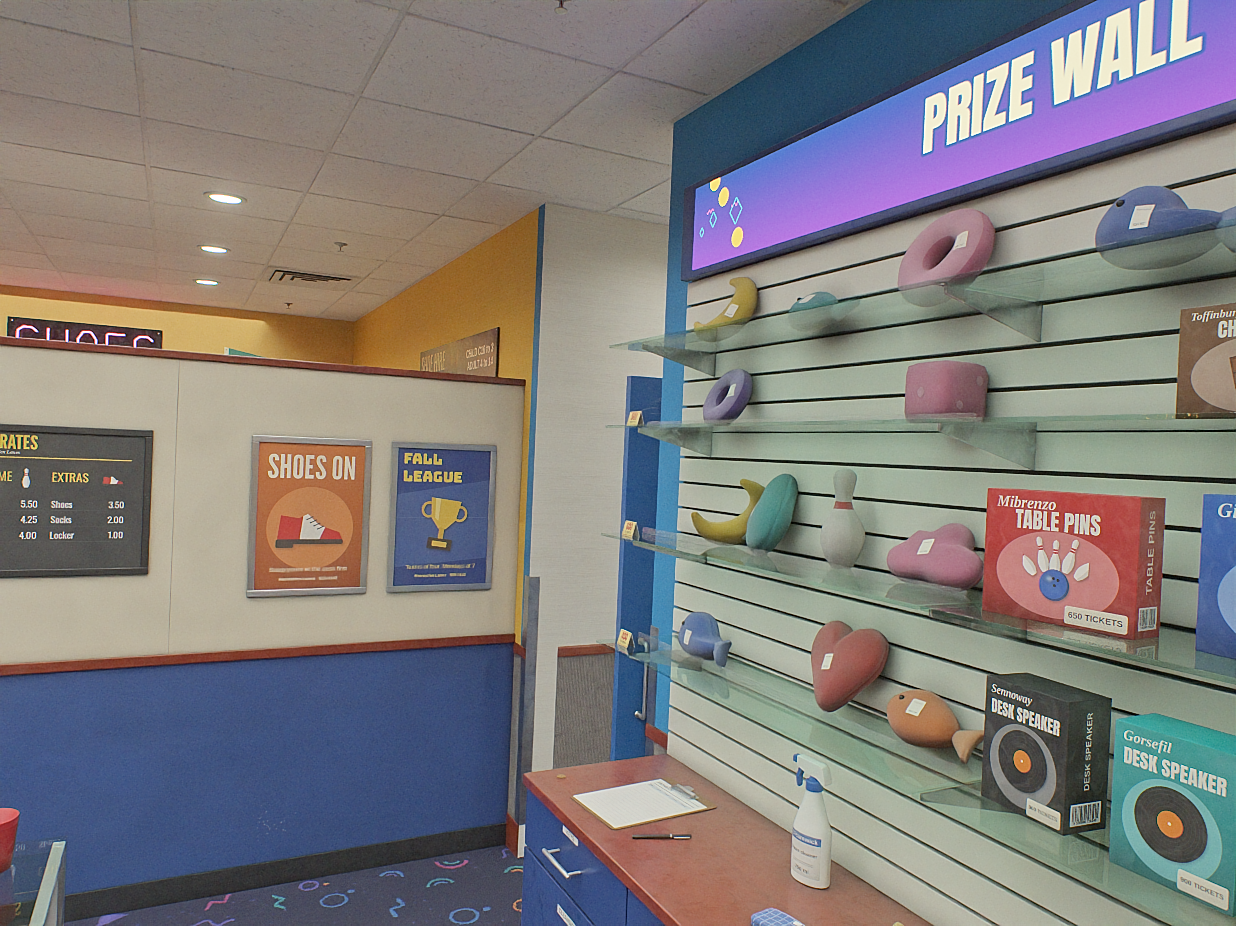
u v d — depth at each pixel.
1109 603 1.242
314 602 3.566
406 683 3.744
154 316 7.093
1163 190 1.264
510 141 3.077
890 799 1.835
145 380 3.264
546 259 3.827
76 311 6.845
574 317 3.897
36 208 4.303
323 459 3.559
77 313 6.848
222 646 3.413
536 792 2.349
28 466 3.099
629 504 2.928
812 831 1.857
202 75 2.631
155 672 3.303
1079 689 1.366
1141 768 1.176
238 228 4.532
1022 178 1.573
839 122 2.007
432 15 2.203
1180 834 1.128
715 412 2.285
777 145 2.215
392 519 3.688
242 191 3.849
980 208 1.680
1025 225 1.607
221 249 5.031
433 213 4.093
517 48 2.363
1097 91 1.442
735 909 1.752
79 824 3.204
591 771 2.476
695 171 2.707
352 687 3.640
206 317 7.268
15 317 6.653
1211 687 1.291
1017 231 1.604
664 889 1.821
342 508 3.599
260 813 3.489
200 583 3.370
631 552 2.935
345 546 3.609
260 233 4.622
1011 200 1.618
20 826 3.121
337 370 3.569
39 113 3.004
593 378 3.949
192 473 3.346
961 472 1.699
